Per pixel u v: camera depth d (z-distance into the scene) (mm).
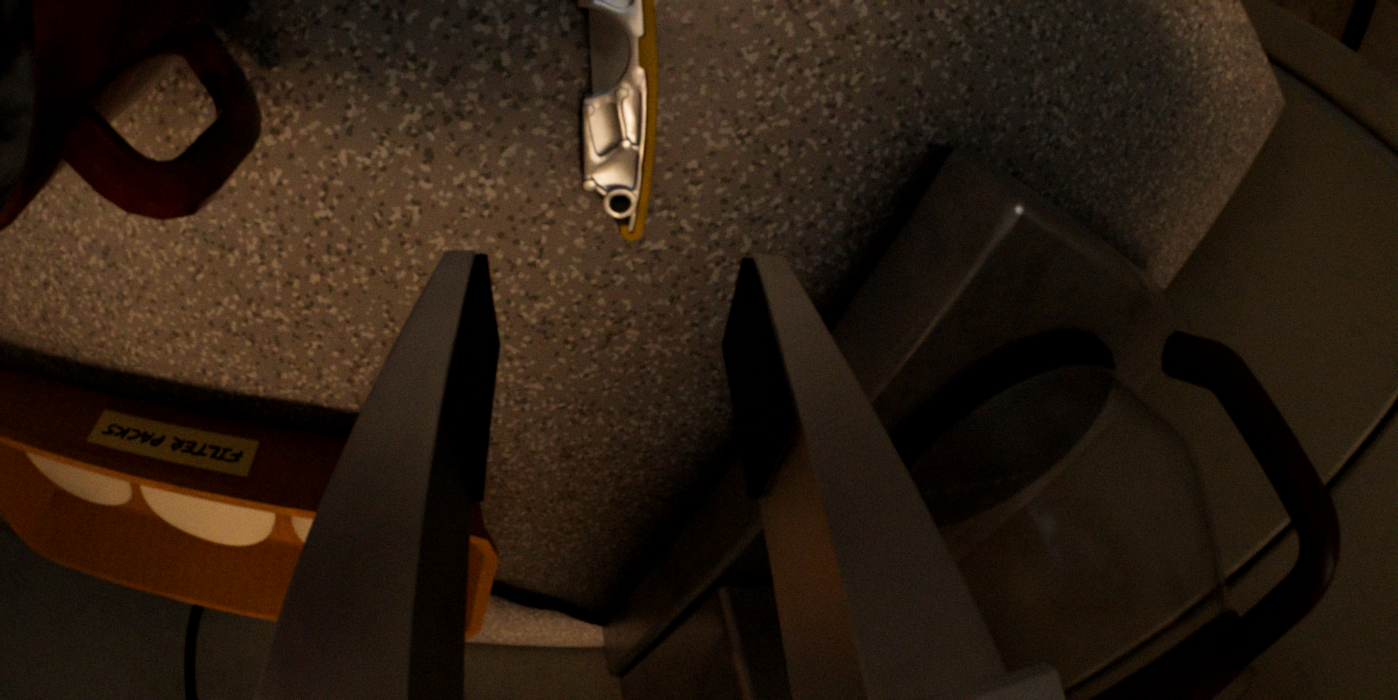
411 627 51
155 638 285
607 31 152
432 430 67
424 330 77
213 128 101
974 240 182
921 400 226
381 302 202
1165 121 213
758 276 95
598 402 262
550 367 242
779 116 187
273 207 166
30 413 151
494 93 163
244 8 120
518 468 283
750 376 92
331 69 143
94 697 217
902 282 211
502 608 388
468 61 154
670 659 324
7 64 64
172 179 84
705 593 308
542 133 175
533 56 158
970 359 215
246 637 334
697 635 303
